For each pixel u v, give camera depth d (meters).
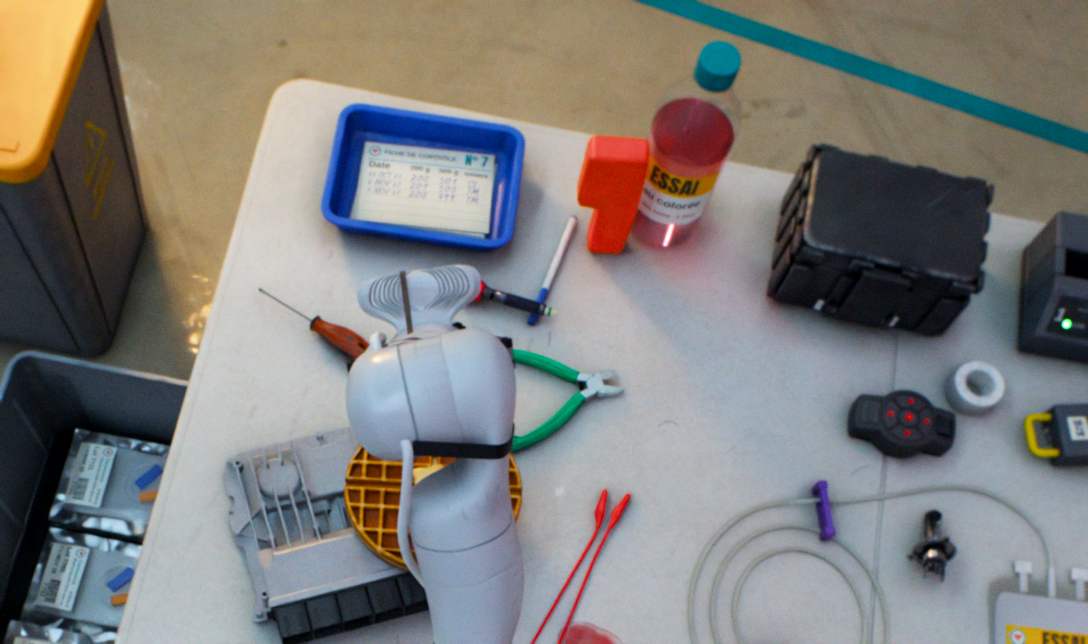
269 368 1.222
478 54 2.263
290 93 1.323
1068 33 2.350
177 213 2.127
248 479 1.175
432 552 0.740
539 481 1.200
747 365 1.251
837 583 1.184
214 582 1.152
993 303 1.289
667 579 1.176
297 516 1.136
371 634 1.144
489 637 0.771
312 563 1.118
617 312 1.262
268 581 1.110
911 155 2.245
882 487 1.219
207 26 2.250
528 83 2.249
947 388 1.247
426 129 1.292
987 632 1.177
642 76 2.267
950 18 2.346
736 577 1.180
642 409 1.230
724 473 1.213
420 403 0.676
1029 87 2.306
